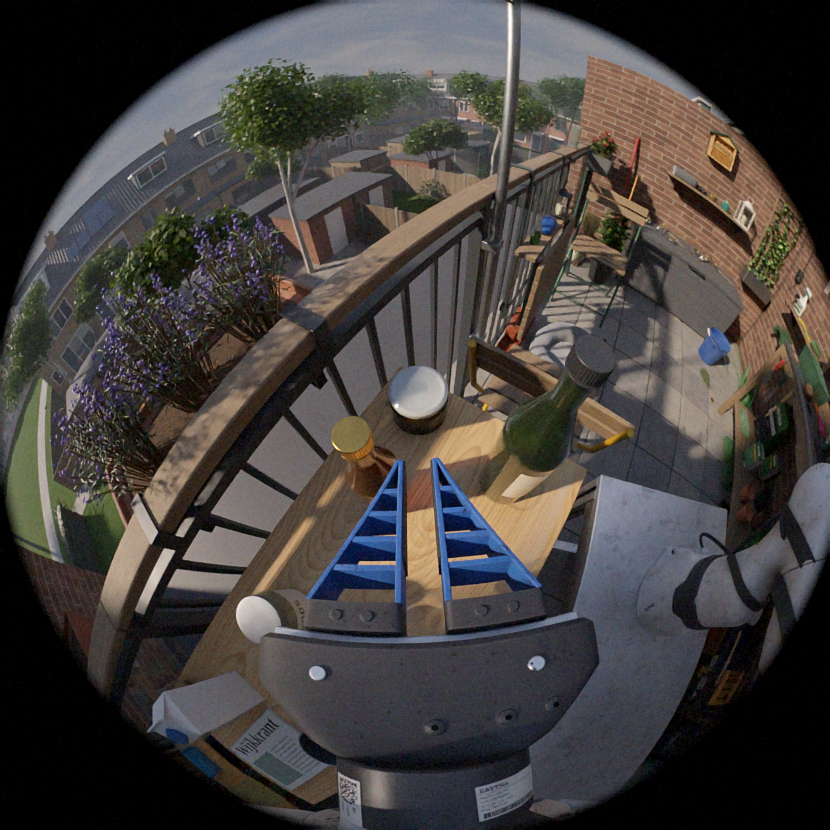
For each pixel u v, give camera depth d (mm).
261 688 282
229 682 249
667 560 351
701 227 1334
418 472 451
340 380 519
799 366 601
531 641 74
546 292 1334
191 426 303
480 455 460
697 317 1663
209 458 293
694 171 973
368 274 406
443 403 427
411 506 428
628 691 264
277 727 237
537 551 390
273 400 403
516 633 79
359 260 425
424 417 423
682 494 1219
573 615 90
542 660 67
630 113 938
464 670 69
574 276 1993
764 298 1137
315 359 432
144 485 329
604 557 396
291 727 242
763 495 832
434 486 152
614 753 180
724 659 403
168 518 254
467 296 885
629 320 1791
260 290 377
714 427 1387
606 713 249
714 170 799
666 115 712
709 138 575
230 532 1274
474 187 570
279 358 341
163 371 276
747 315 1481
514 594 97
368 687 64
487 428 480
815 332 507
